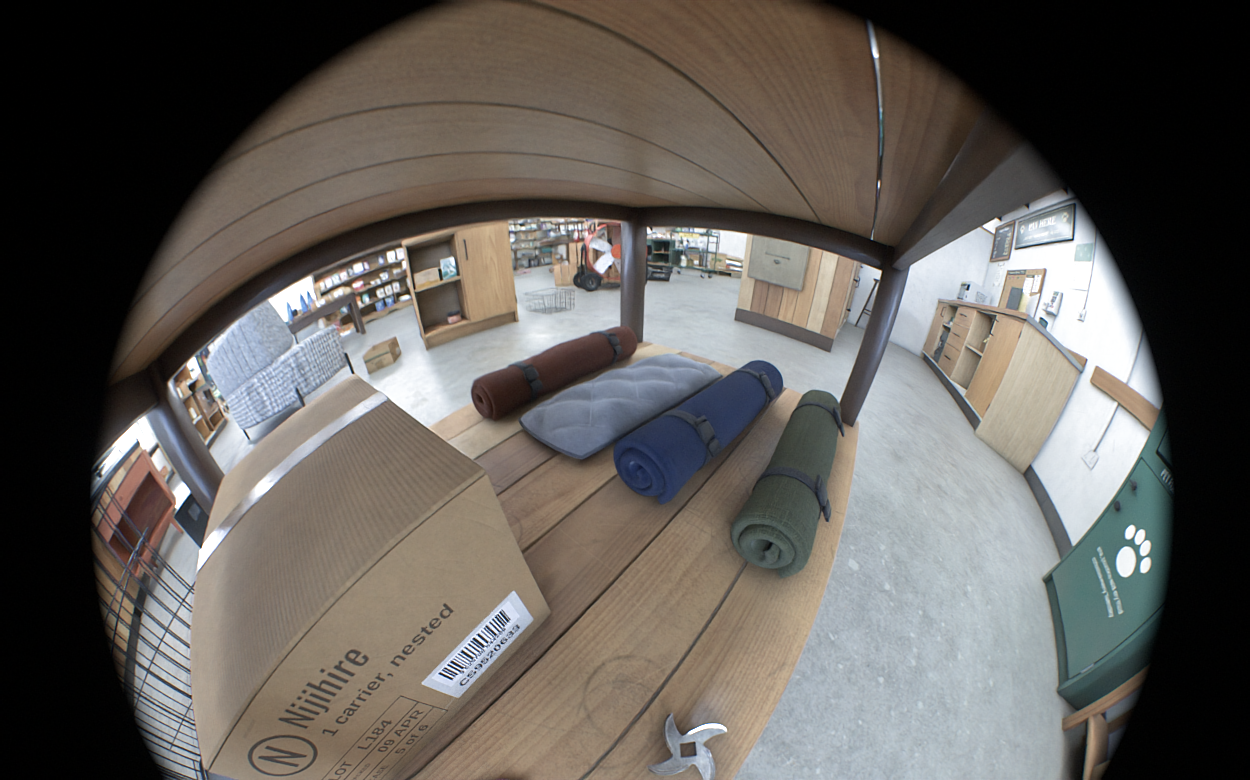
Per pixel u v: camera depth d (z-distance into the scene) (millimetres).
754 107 68
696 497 425
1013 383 692
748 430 552
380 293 3812
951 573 456
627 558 355
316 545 114
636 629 296
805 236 409
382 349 1263
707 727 219
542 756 204
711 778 184
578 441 461
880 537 537
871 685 333
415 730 174
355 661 114
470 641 206
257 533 113
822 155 106
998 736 169
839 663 367
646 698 248
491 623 221
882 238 279
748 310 1696
